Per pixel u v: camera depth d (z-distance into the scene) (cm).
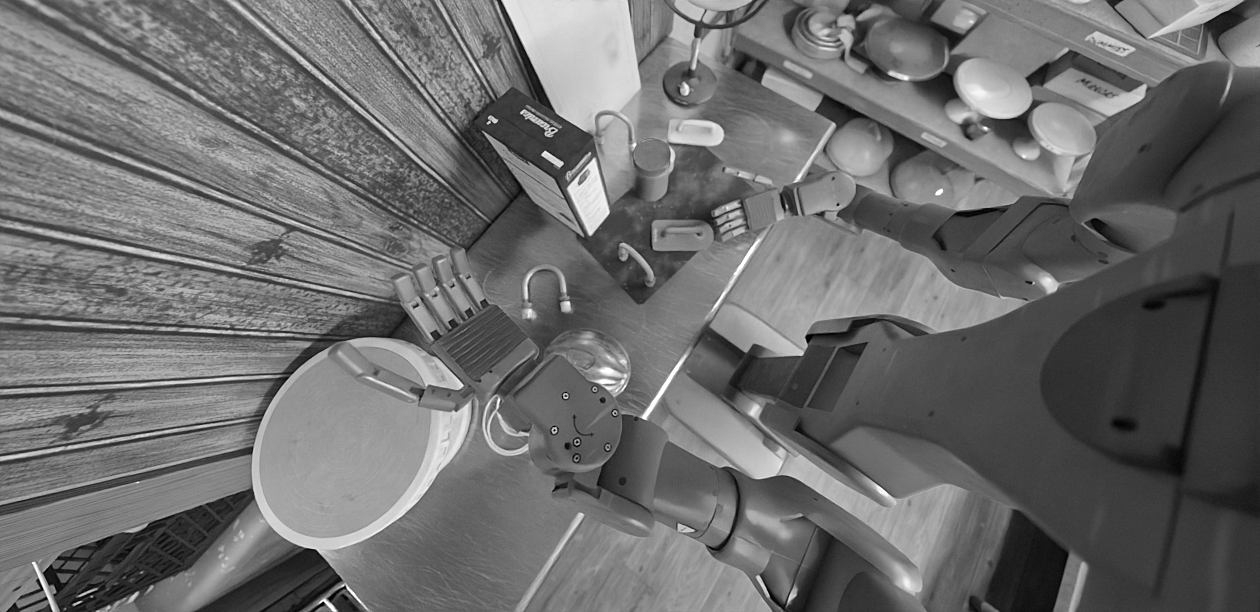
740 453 108.4
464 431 63.2
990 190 179.0
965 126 123.2
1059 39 84.2
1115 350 15.1
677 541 132.5
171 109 29.6
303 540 46.3
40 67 23.1
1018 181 117.9
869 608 27.5
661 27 93.7
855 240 170.7
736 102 88.5
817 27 137.7
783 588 32.7
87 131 26.4
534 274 74.5
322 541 46.3
